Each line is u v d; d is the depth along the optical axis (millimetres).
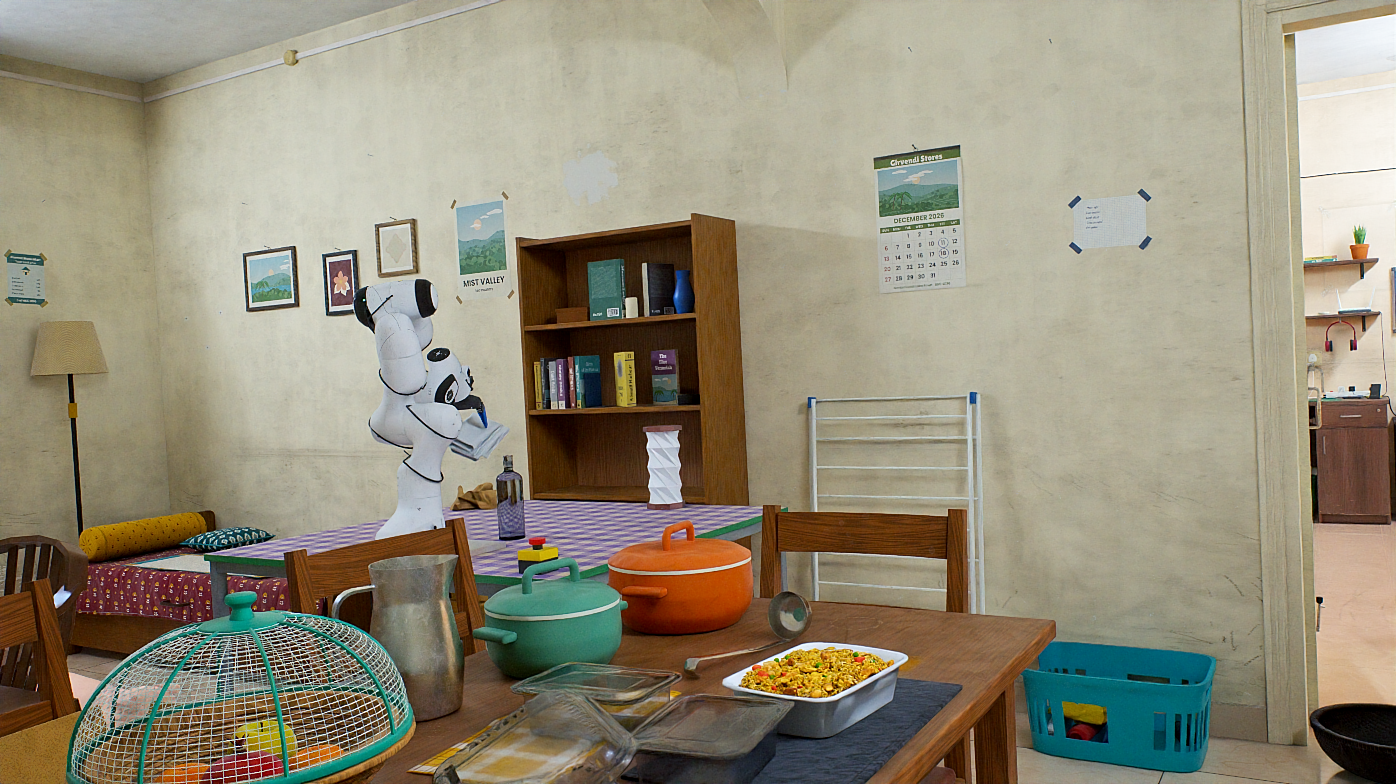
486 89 4526
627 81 4162
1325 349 6967
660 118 4094
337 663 1310
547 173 4383
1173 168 3189
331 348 5094
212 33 5001
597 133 4246
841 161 3726
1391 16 5684
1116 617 3336
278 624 1061
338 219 5025
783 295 3866
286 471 5304
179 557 4886
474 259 4607
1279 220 3055
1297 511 3068
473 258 4609
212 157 5475
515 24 4429
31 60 5260
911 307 3623
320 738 1190
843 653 1315
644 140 4136
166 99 5645
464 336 4659
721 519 3254
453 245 4665
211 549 4966
